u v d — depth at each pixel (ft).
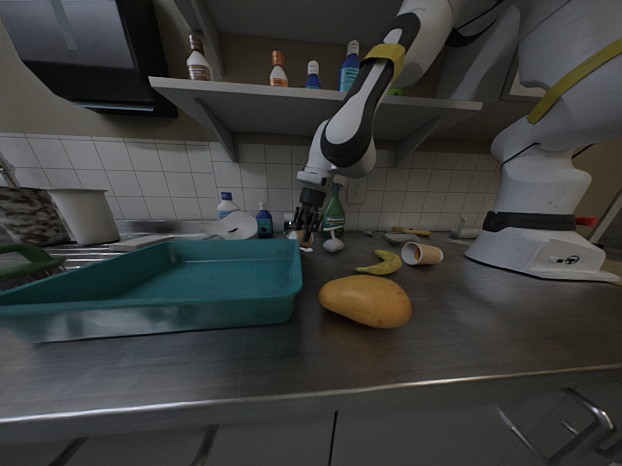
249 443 0.593
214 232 1.618
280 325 0.591
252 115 1.466
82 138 1.743
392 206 2.312
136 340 0.520
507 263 1.108
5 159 1.751
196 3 1.210
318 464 0.707
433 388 0.417
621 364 0.467
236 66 1.652
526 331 0.581
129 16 1.234
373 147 1.006
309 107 1.326
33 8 1.143
